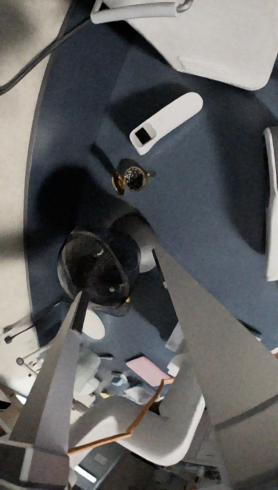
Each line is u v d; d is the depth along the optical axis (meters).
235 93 0.214
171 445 0.164
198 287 0.056
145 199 0.365
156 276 0.414
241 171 0.256
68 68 0.213
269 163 0.186
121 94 0.309
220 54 0.133
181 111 0.246
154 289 0.430
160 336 0.478
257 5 0.050
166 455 0.152
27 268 0.437
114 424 0.187
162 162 0.320
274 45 0.095
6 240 0.348
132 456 1.880
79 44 0.190
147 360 0.542
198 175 0.295
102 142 0.372
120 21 0.196
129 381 0.695
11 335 0.538
